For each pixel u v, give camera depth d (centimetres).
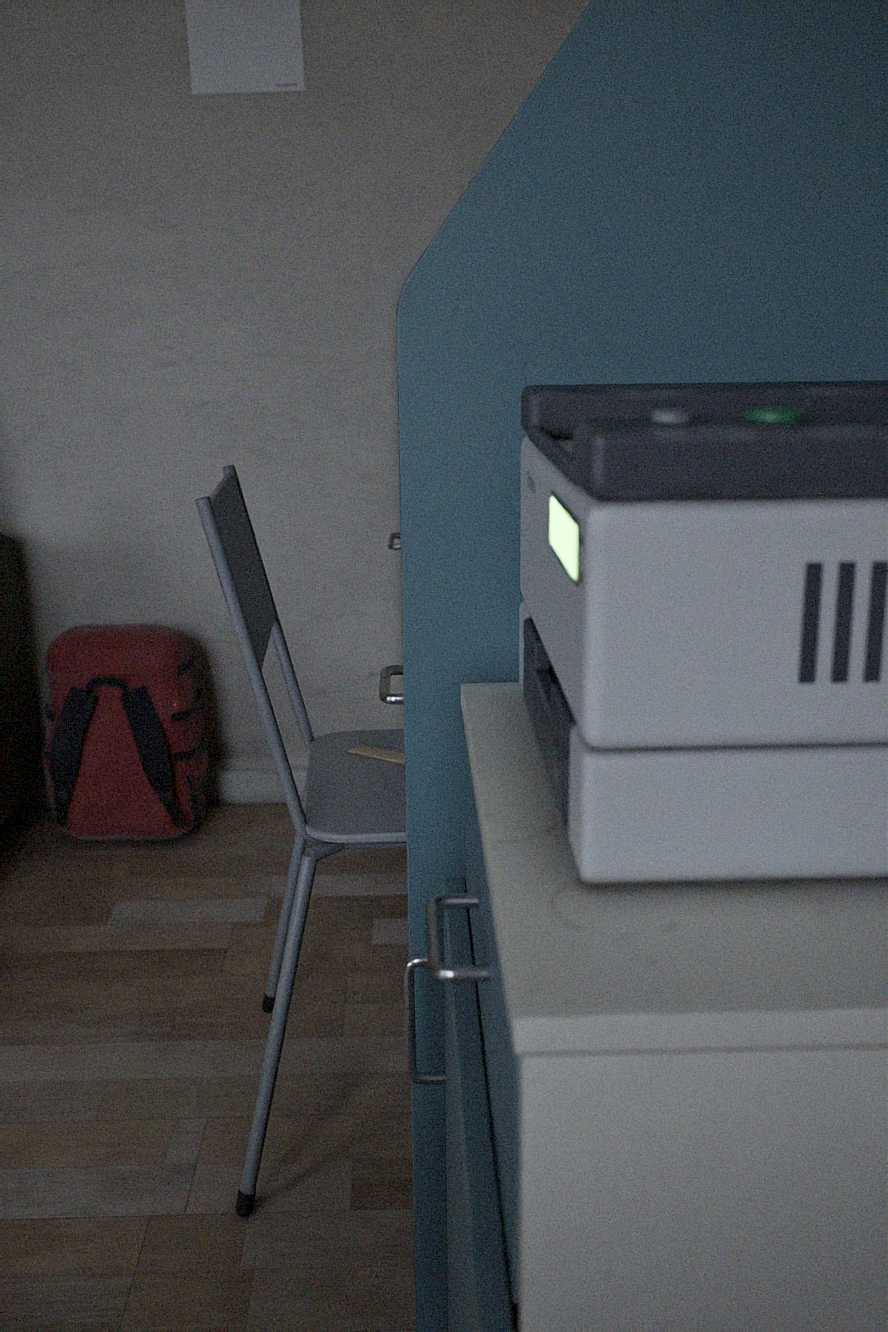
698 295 100.0
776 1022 55.9
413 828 110.8
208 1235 149.3
